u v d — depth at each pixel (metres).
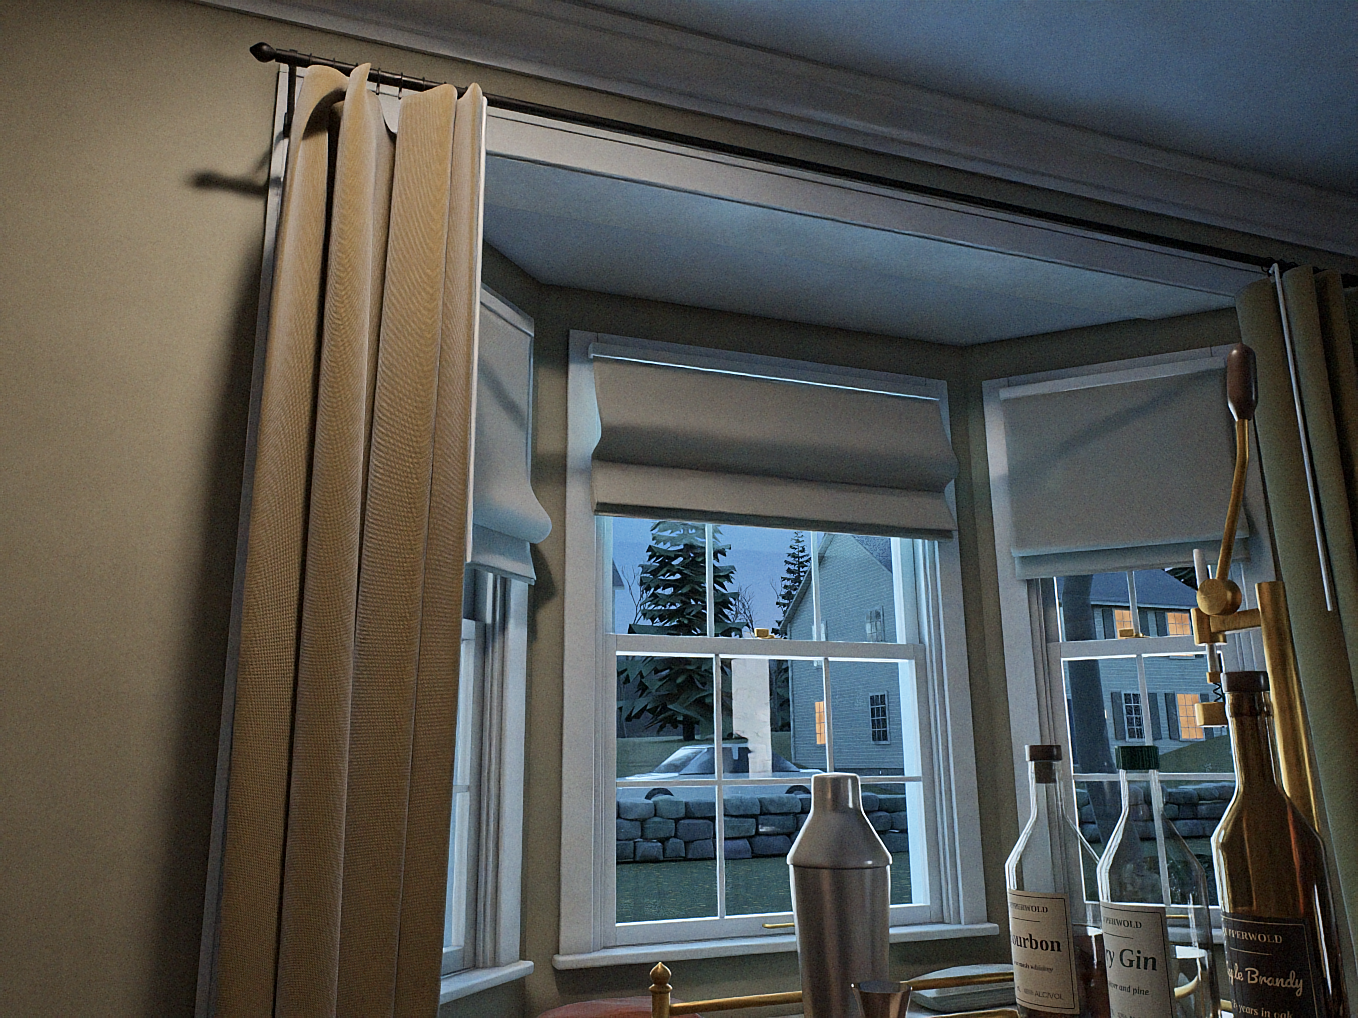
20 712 1.771
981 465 3.338
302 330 1.815
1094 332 3.283
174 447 1.952
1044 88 2.683
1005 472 3.285
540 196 2.481
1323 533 2.648
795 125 2.627
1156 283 2.973
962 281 2.946
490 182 2.419
